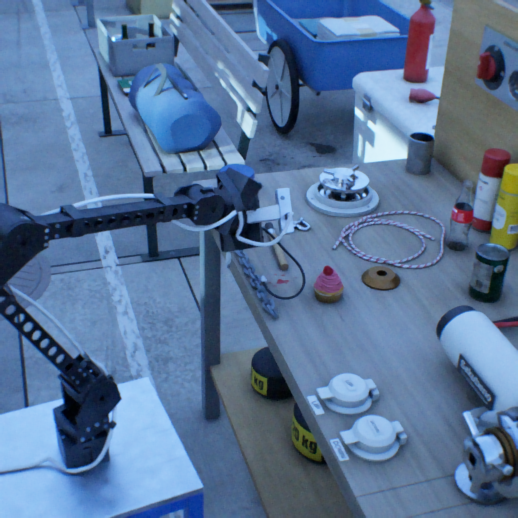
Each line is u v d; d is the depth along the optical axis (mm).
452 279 1850
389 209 2125
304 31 4095
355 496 1303
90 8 6088
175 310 3111
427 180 2276
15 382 2734
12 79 5170
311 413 1467
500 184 1967
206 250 2279
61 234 1323
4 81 5136
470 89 2162
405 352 1619
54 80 5174
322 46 3988
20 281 3240
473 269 1768
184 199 1504
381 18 4632
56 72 5300
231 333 3000
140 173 4095
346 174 2104
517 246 1984
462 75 2191
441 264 1903
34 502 1491
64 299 3150
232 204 1560
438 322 1549
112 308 3110
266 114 4807
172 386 2742
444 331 1519
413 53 3499
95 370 1533
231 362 2514
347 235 2004
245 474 2420
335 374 1555
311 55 4072
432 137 2293
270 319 1699
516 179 1865
